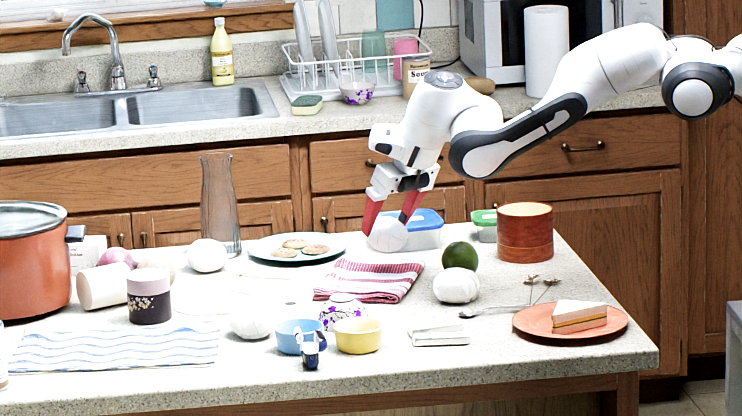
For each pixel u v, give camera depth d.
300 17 5.287
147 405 3.248
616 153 5.099
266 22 5.612
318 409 3.270
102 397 3.246
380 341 3.328
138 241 5.187
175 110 5.551
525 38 5.069
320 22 5.367
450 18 5.609
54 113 5.560
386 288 3.603
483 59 5.224
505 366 3.220
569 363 3.217
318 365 3.282
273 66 5.639
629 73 3.350
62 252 3.654
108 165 5.131
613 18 5.152
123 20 5.599
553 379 3.250
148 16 5.597
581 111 3.374
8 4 5.740
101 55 5.643
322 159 5.117
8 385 3.317
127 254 3.807
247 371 3.286
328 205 5.152
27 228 3.597
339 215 5.159
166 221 5.171
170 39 5.643
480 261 3.757
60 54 5.660
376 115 5.051
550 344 3.275
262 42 5.622
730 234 5.299
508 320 3.412
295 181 5.156
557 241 3.837
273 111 5.174
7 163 5.154
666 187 5.123
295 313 3.557
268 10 5.584
